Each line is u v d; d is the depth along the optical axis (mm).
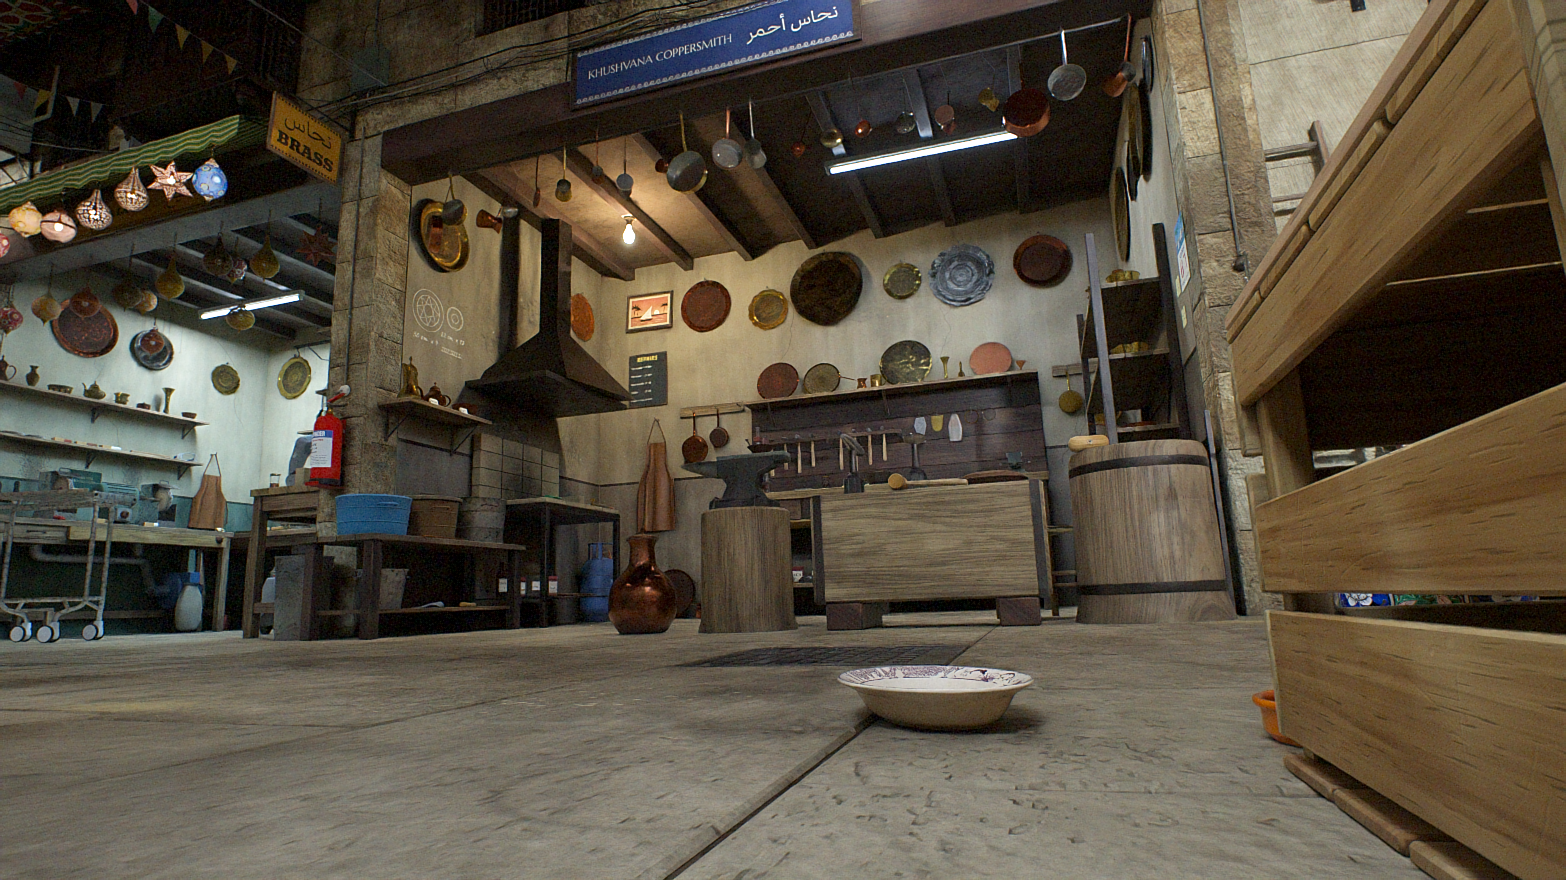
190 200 5127
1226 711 789
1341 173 358
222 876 391
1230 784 504
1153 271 4257
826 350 6303
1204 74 3306
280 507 4606
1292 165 3896
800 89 4108
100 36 5834
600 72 4250
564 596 5087
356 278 4602
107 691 1421
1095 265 3913
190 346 7411
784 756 654
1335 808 441
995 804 481
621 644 2556
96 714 1103
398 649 2695
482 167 4565
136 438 6880
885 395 5946
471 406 4976
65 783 625
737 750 687
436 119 4591
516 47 4448
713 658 1795
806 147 5186
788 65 3923
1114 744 649
